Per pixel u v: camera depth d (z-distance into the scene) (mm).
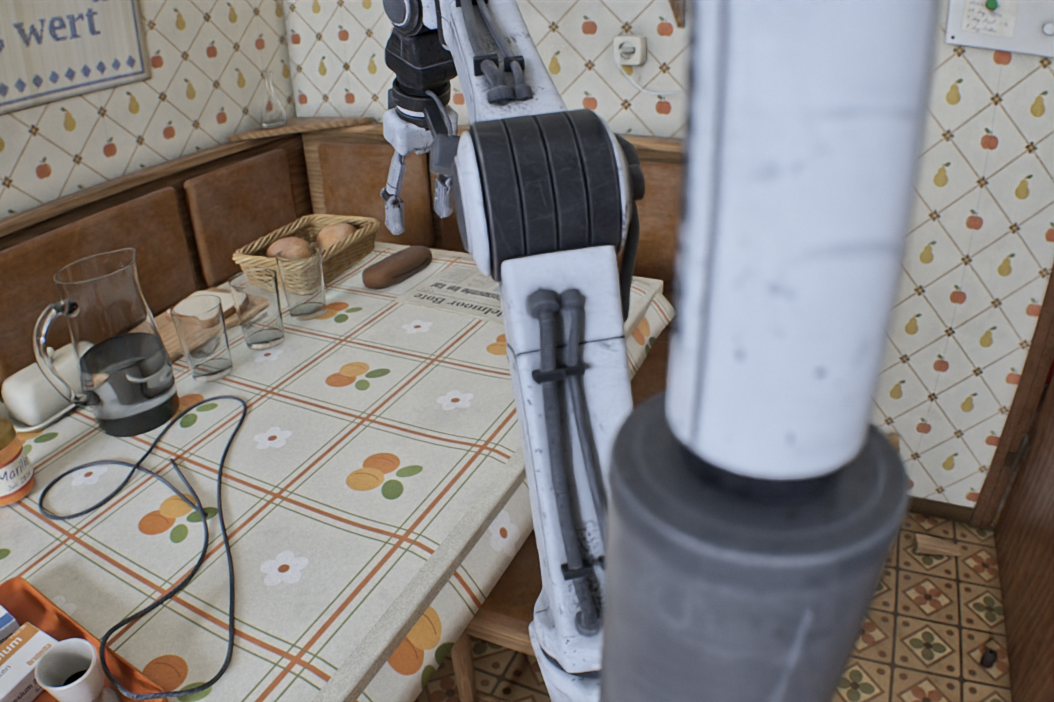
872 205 81
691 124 89
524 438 301
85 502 686
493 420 819
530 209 260
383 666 536
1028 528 1333
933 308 1464
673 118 1536
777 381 92
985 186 1307
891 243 85
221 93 1697
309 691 490
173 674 497
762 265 86
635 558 111
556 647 293
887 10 70
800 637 102
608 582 126
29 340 1272
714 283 93
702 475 109
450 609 611
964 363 1481
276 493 708
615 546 118
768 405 94
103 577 589
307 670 505
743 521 102
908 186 83
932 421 1573
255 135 1745
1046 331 1358
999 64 1195
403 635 560
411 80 496
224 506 688
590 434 280
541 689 1298
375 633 546
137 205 1472
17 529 641
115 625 518
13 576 580
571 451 280
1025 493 1406
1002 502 1693
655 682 118
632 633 119
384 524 662
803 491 103
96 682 434
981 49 1199
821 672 110
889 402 1602
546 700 1275
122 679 483
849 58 72
